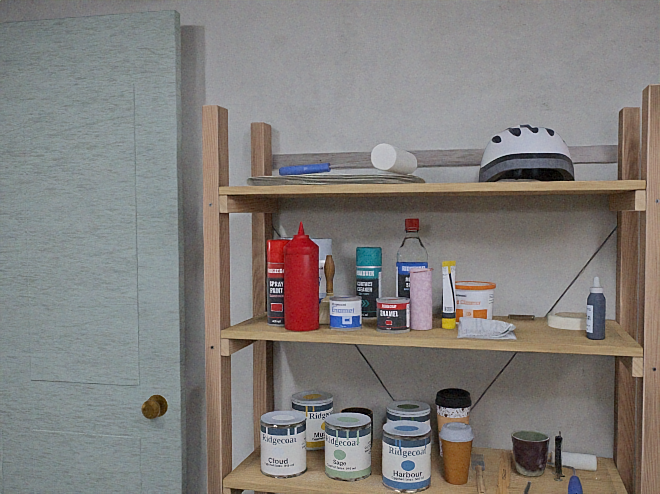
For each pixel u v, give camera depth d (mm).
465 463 1499
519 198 1709
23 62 1862
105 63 1809
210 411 1544
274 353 1893
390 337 1432
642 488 1321
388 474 1486
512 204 1714
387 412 1672
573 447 1705
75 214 1846
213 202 1517
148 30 1778
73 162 1839
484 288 1566
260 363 1825
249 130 1881
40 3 2027
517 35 1691
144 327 1821
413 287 1510
